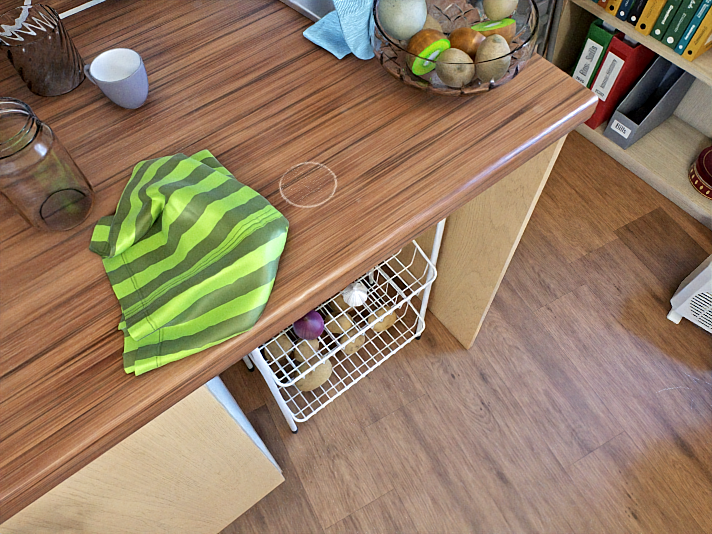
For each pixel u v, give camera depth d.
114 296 0.557
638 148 1.733
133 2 0.809
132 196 0.594
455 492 1.296
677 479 1.301
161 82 0.719
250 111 0.688
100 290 0.561
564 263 1.612
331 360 1.471
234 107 0.693
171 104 0.698
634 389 1.415
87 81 0.723
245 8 0.797
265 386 1.438
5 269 0.576
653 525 1.252
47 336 0.535
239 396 1.425
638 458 1.327
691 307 1.454
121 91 0.652
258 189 0.624
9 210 0.616
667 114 1.756
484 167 0.634
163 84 0.717
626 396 1.406
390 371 1.452
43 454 0.478
